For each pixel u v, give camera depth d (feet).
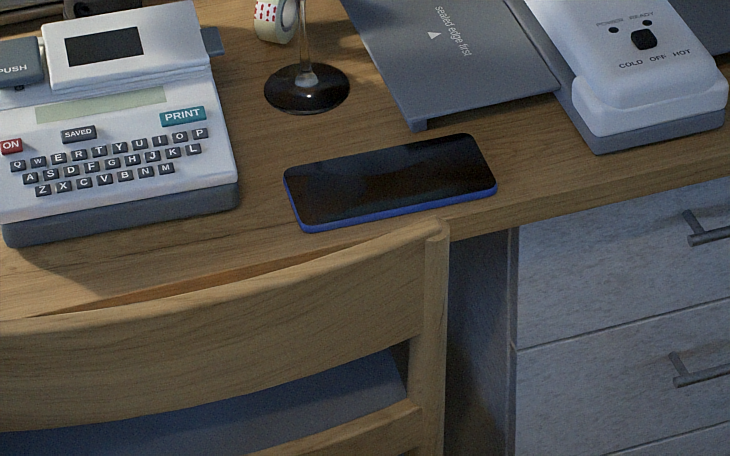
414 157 4.474
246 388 4.082
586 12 4.573
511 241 4.668
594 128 4.415
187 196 4.313
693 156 4.477
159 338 3.879
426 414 4.454
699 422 5.317
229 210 4.396
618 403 5.144
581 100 4.449
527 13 4.843
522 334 4.833
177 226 4.359
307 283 3.904
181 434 5.056
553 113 4.633
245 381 4.063
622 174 4.435
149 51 4.532
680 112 4.449
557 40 4.601
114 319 3.816
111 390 3.971
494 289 4.920
